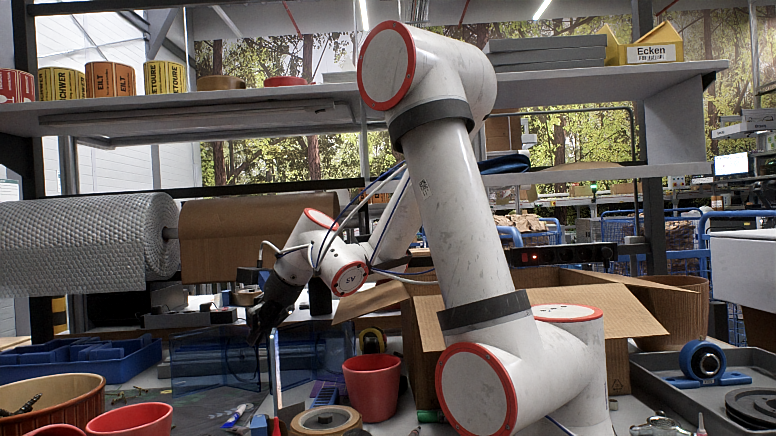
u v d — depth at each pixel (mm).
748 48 8192
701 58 8198
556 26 8215
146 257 1149
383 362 919
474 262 572
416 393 878
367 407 834
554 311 677
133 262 1134
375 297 1011
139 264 1134
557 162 8218
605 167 1103
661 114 1274
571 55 1117
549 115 8218
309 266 951
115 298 1588
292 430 716
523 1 8219
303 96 1105
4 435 729
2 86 1149
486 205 605
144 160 6360
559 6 8215
